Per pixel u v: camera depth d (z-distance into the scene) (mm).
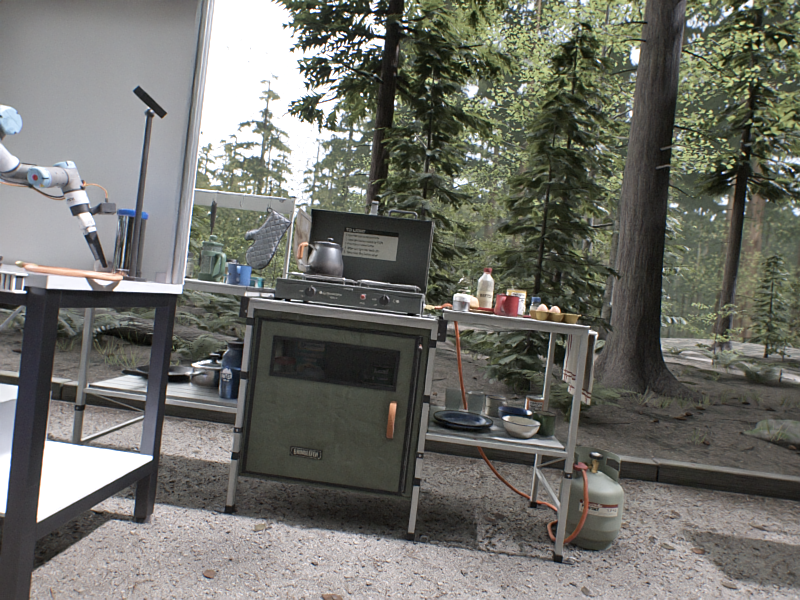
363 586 1467
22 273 1123
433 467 2608
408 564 1619
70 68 1747
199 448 2482
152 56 1727
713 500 2579
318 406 1815
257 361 1829
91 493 1376
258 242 2252
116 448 2347
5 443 1455
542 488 2478
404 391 1792
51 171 1513
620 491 1892
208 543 1604
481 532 1912
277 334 1826
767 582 1766
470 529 1927
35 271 1219
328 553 1630
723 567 1845
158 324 1670
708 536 2115
